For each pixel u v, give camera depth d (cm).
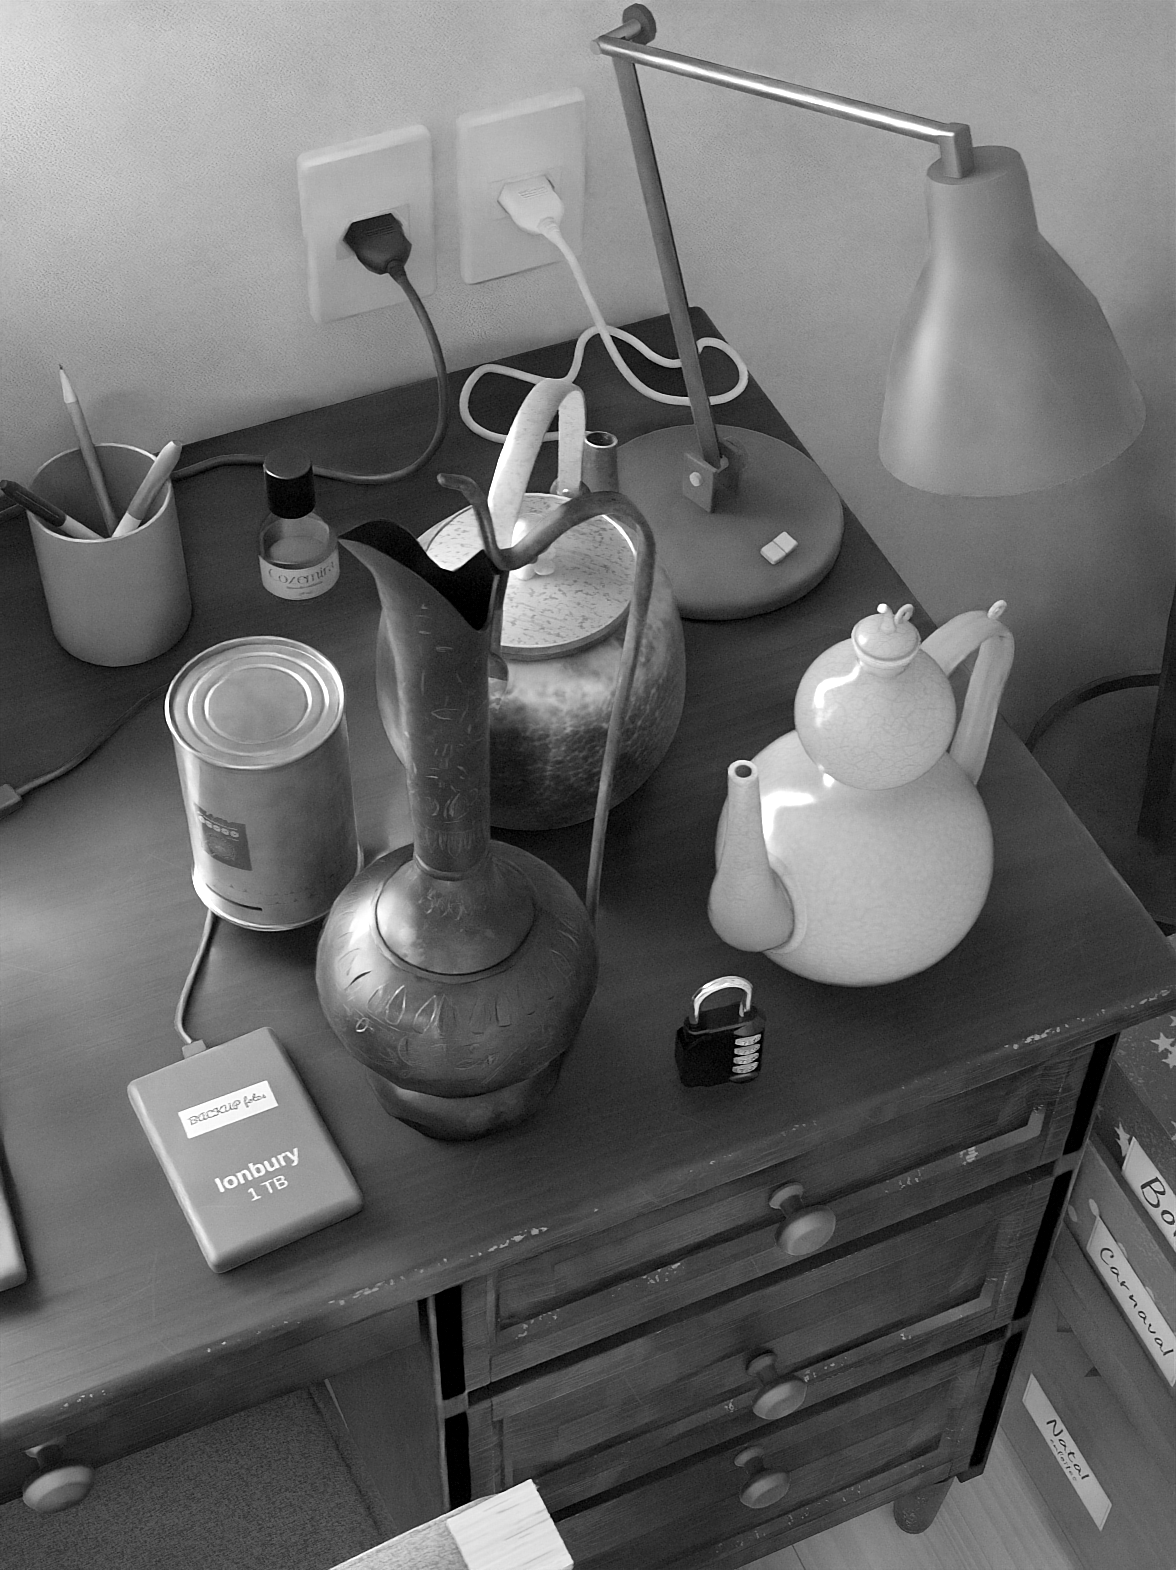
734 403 153.8
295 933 126.2
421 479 148.8
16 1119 118.6
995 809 132.3
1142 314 183.4
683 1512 157.2
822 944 117.6
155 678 137.7
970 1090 131.2
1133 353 186.2
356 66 138.9
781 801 117.9
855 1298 144.4
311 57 137.3
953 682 138.4
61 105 132.9
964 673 138.9
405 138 142.9
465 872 107.4
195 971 124.0
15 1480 117.6
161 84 134.5
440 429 144.0
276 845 119.3
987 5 155.2
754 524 142.9
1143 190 173.6
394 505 147.2
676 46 147.3
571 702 120.8
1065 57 161.2
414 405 153.2
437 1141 118.2
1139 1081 150.3
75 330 144.0
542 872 114.8
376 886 113.4
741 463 142.0
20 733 134.9
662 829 131.1
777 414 153.3
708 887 128.6
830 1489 166.1
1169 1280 152.6
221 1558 131.8
